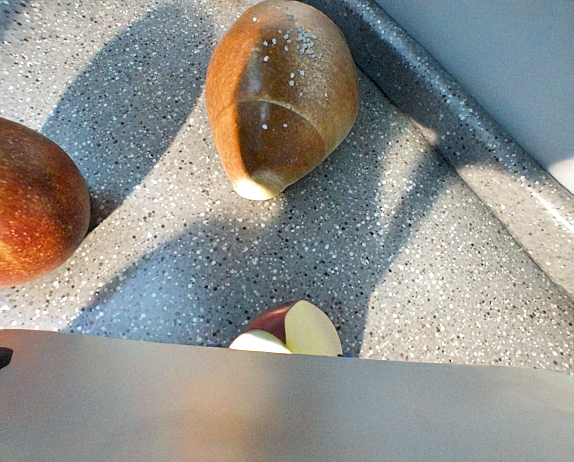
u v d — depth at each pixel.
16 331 0.056
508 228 0.179
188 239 0.156
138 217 0.156
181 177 0.165
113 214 0.155
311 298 0.154
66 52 0.181
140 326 0.140
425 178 0.185
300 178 0.160
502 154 0.159
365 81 0.203
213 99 0.140
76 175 0.122
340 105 0.139
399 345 0.153
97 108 0.172
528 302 0.169
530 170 0.155
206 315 0.145
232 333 0.144
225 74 0.132
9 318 0.134
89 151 0.163
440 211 0.180
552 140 0.150
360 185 0.178
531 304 0.169
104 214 0.154
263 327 0.091
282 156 0.133
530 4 0.136
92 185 0.158
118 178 0.161
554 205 0.152
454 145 0.178
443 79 0.167
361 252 0.165
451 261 0.171
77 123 0.168
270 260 0.158
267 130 0.125
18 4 0.185
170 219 0.158
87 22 0.190
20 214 0.100
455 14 0.154
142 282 0.146
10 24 0.181
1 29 0.179
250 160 0.131
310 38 0.129
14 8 0.184
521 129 0.158
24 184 0.100
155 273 0.148
